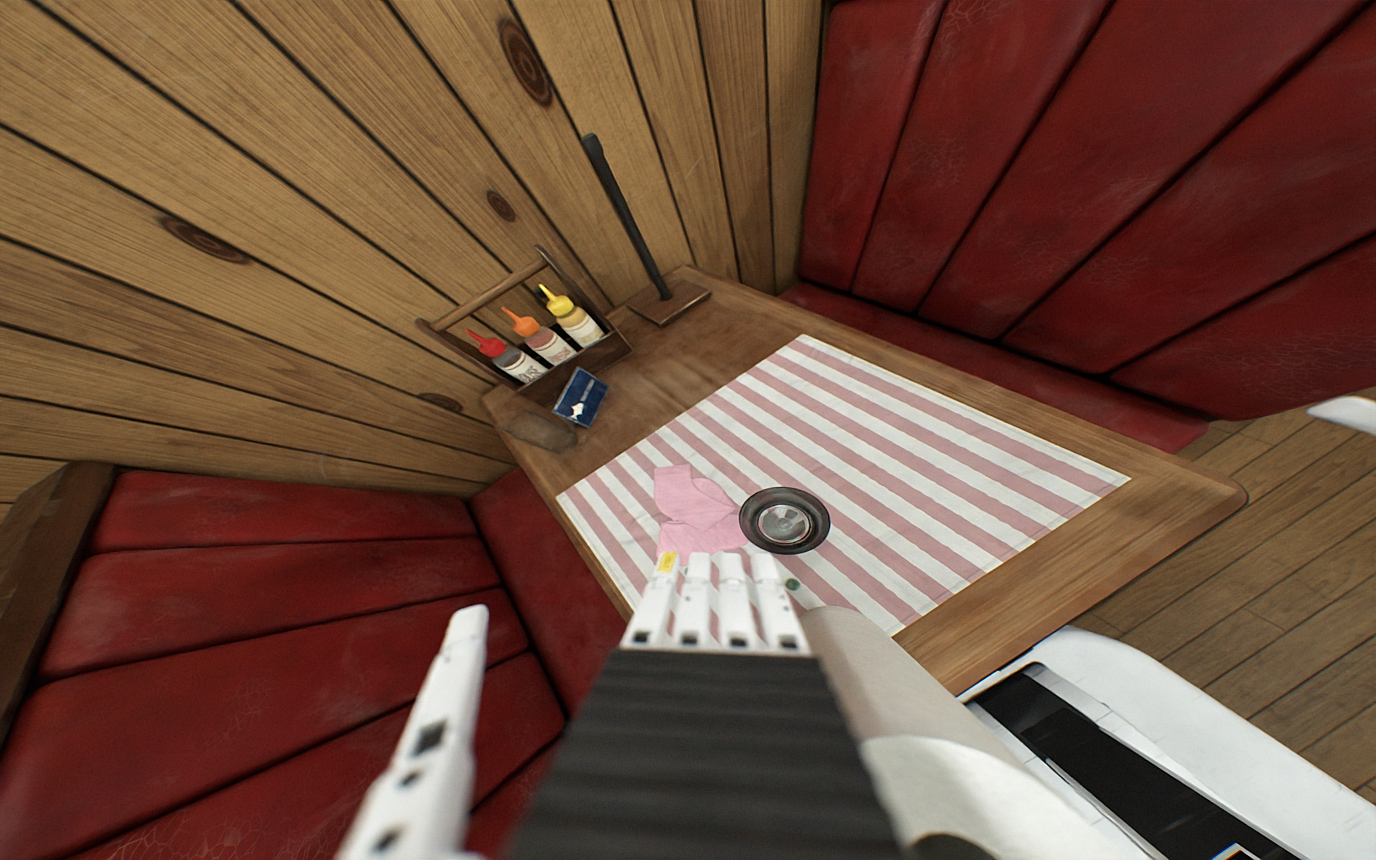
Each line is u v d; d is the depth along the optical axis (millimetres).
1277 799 439
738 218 769
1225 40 333
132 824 306
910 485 416
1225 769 460
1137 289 513
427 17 356
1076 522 353
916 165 592
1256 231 402
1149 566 322
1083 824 109
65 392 434
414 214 474
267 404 567
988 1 413
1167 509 337
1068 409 655
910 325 848
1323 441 838
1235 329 474
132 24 285
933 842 145
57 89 290
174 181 355
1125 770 394
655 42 464
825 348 548
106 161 327
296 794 370
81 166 322
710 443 530
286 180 392
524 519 932
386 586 631
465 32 376
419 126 413
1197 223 428
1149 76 376
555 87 447
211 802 335
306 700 436
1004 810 116
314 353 544
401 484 878
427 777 71
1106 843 107
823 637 274
